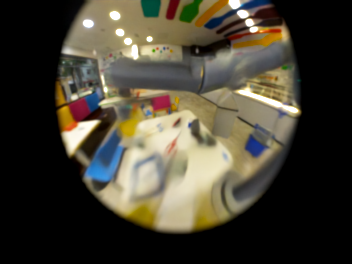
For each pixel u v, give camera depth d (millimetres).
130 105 185
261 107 846
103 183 327
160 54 4790
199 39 4012
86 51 1826
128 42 3143
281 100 622
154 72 127
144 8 1247
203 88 144
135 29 2226
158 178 196
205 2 1200
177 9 1589
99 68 3025
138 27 2159
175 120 613
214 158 275
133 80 129
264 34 1530
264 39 1581
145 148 353
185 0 1197
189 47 5451
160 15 1784
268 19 794
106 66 110
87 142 536
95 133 763
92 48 1990
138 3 1106
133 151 320
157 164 251
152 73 127
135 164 237
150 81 134
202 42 4506
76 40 958
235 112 843
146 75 126
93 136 697
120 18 1359
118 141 454
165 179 209
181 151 342
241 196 194
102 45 2287
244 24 1604
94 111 1114
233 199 239
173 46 4967
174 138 432
